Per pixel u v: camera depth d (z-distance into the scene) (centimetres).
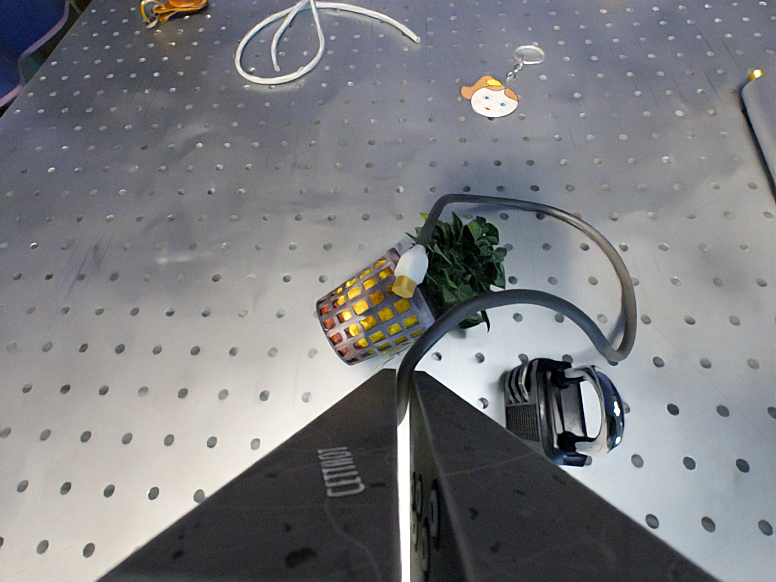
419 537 5.9
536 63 27.9
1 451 17.2
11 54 31.7
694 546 13.9
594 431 15.9
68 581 14.7
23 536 15.5
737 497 14.5
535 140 24.2
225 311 19.8
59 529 15.5
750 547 13.8
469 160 23.8
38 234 23.2
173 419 17.3
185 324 19.6
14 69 30.7
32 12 32.6
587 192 22.0
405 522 14.8
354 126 26.0
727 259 19.3
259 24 32.2
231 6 34.9
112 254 22.1
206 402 17.6
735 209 20.7
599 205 21.5
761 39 27.5
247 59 30.6
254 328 19.2
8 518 15.8
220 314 19.8
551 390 12.1
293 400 17.4
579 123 24.7
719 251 19.6
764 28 28.1
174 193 24.1
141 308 20.2
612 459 15.4
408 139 25.0
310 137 25.7
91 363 18.9
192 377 18.2
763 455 15.1
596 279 19.3
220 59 30.9
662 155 22.9
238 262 21.2
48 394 18.3
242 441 16.7
